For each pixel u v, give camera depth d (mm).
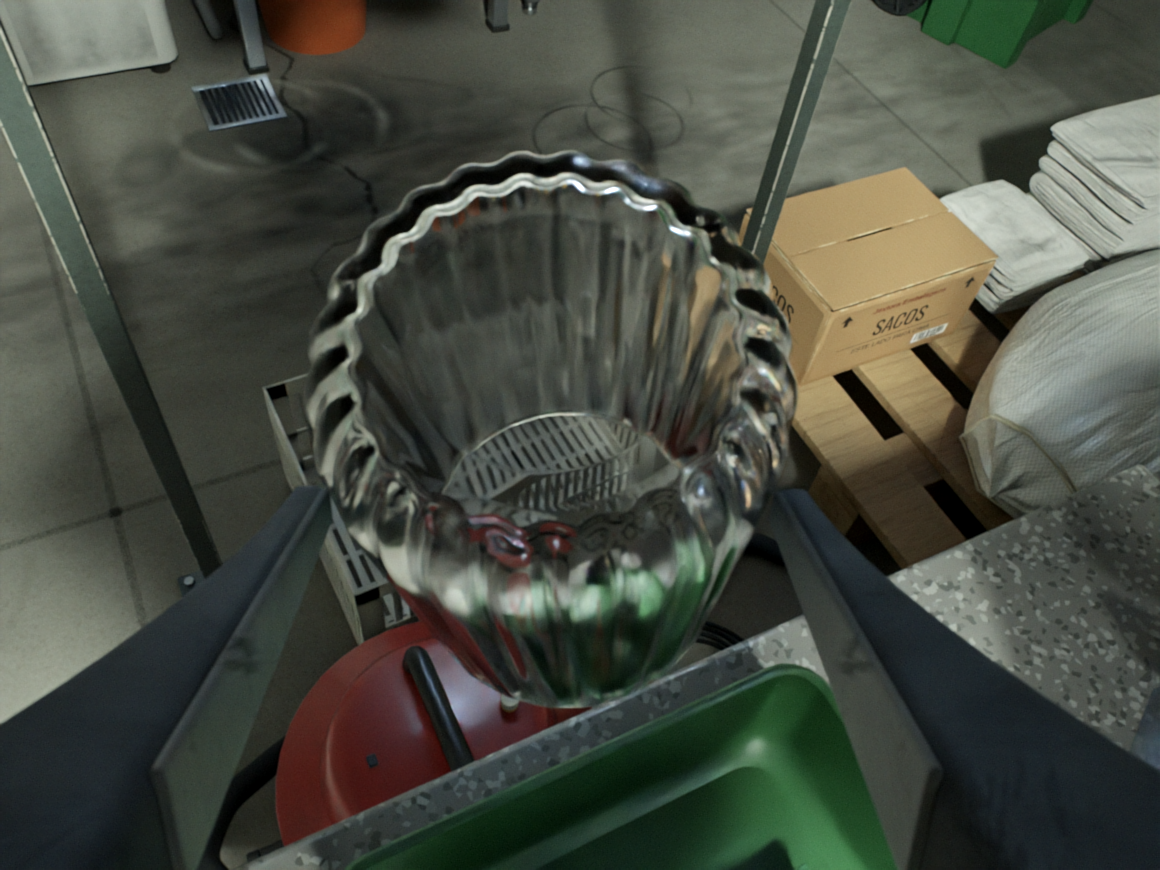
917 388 1413
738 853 242
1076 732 82
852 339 1353
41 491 1316
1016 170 2000
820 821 247
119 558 1266
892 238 1367
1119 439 1160
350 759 790
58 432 1377
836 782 241
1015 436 1213
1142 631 297
